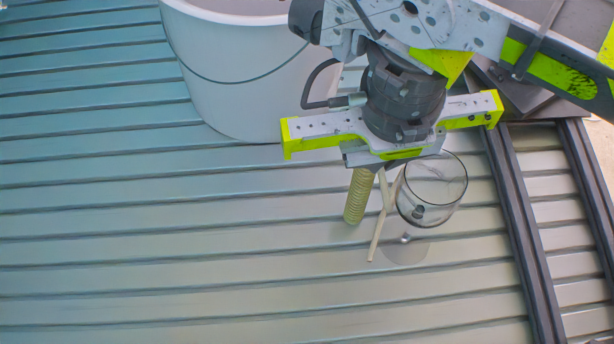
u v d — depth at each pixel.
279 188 0.737
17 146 0.749
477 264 0.709
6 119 0.770
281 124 0.450
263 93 0.656
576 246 0.714
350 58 0.408
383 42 0.362
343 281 0.680
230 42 0.571
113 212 0.709
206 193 0.728
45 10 0.878
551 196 0.752
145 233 0.710
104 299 0.653
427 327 0.656
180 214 0.712
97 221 0.701
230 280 0.674
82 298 0.653
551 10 0.271
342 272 0.685
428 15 0.304
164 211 0.713
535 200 0.758
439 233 0.716
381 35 0.343
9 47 0.837
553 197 0.756
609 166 1.695
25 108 0.781
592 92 0.269
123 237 0.693
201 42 0.588
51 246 0.681
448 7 0.291
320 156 0.763
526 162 0.773
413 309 0.666
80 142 0.757
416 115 0.408
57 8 0.880
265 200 0.727
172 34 0.629
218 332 0.642
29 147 0.749
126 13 0.877
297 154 0.762
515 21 0.275
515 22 0.274
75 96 0.794
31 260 0.670
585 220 0.742
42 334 0.626
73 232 0.693
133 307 0.651
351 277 0.695
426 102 0.396
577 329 0.658
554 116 0.770
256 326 0.648
